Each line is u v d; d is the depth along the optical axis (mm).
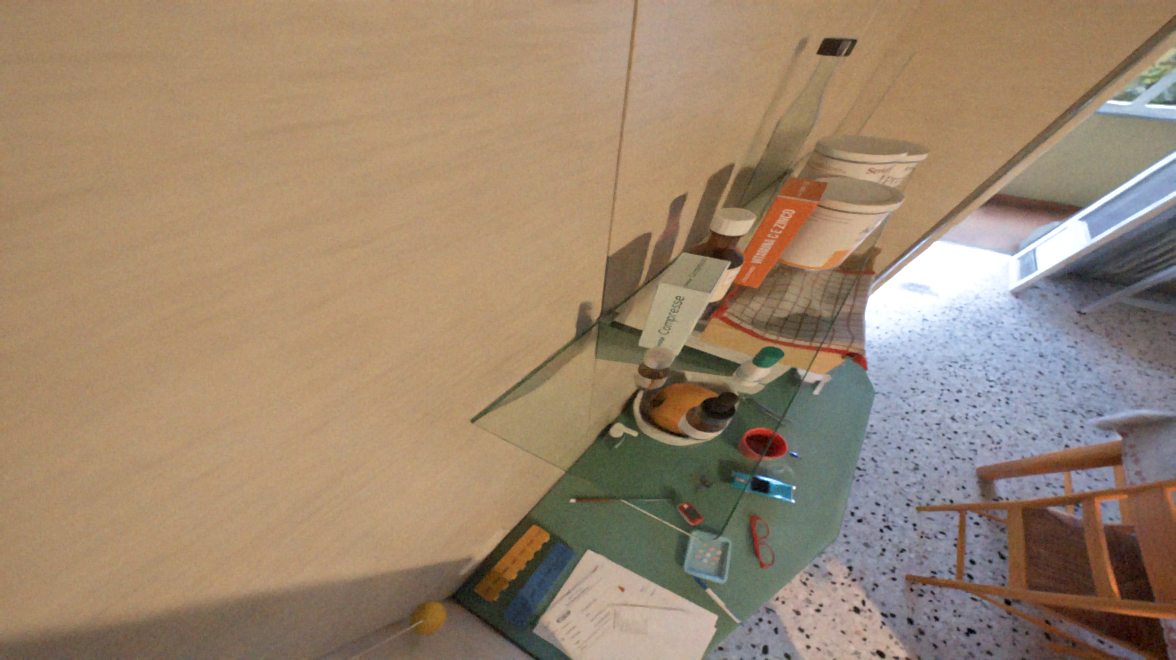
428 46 116
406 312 179
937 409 1894
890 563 1379
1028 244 2926
